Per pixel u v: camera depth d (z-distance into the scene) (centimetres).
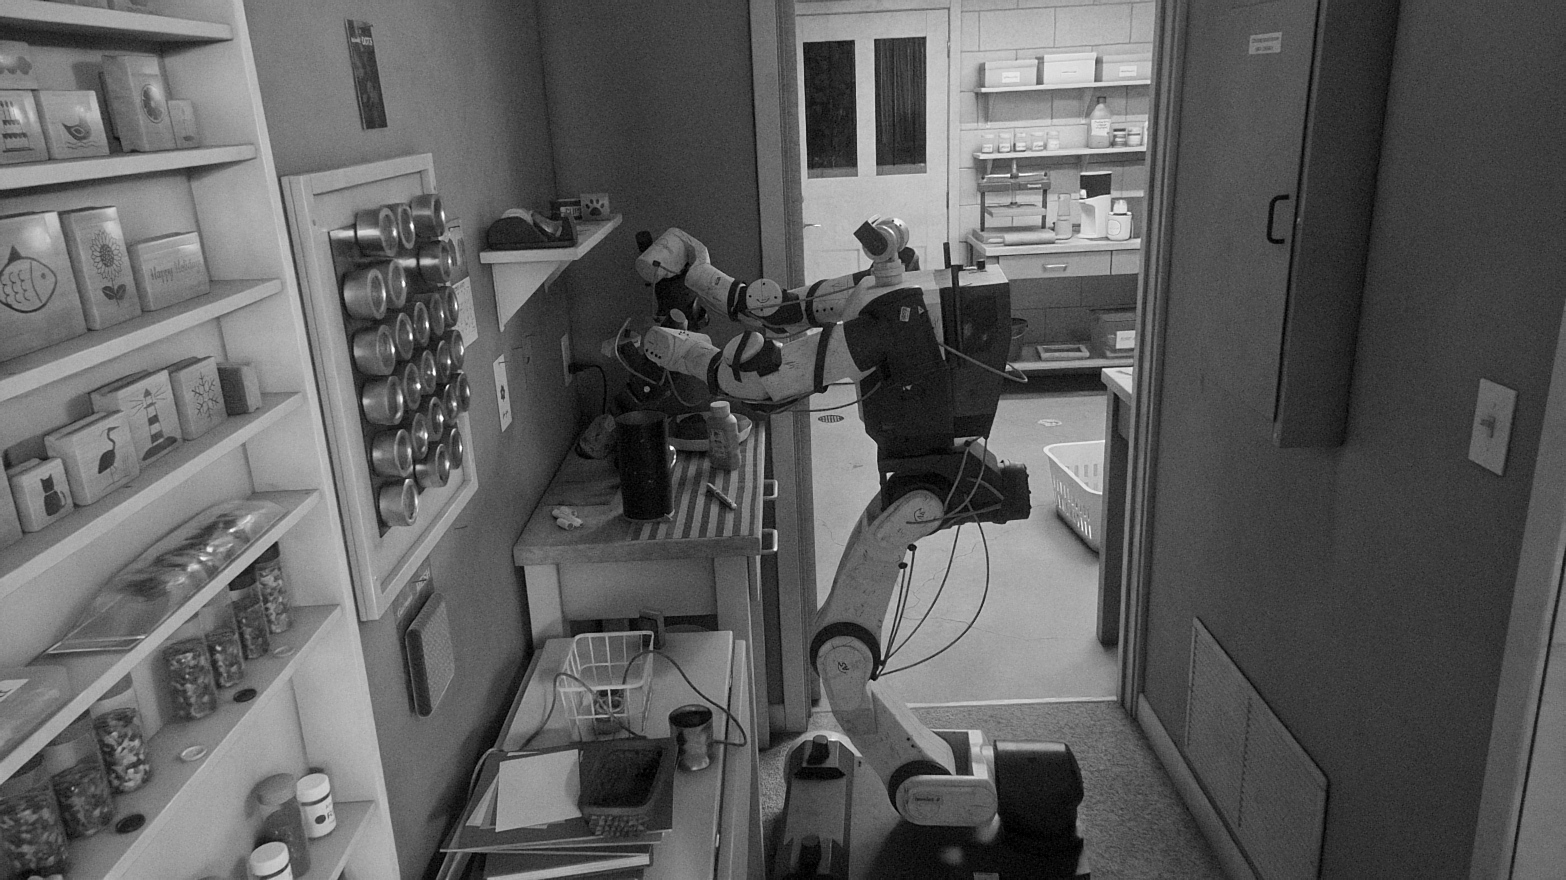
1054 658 330.5
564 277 259.6
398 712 142.2
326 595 109.0
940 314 188.4
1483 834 149.2
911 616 360.0
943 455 203.0
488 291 193.0
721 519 209.3
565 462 246.4
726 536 201.4
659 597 206.9
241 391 94.8
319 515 106.4
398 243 139.2
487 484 187.0
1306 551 197.8
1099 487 445.6
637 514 208.7
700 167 254.4
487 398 189.3
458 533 170.0
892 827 232.9
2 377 65.3
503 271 196.4
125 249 81.6
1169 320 262.2
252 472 105.1
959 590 376.9
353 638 110.6
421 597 152.0
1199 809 254.4
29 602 74.8
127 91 83.0
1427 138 156.7
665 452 207.7
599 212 227.3
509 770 147.7
